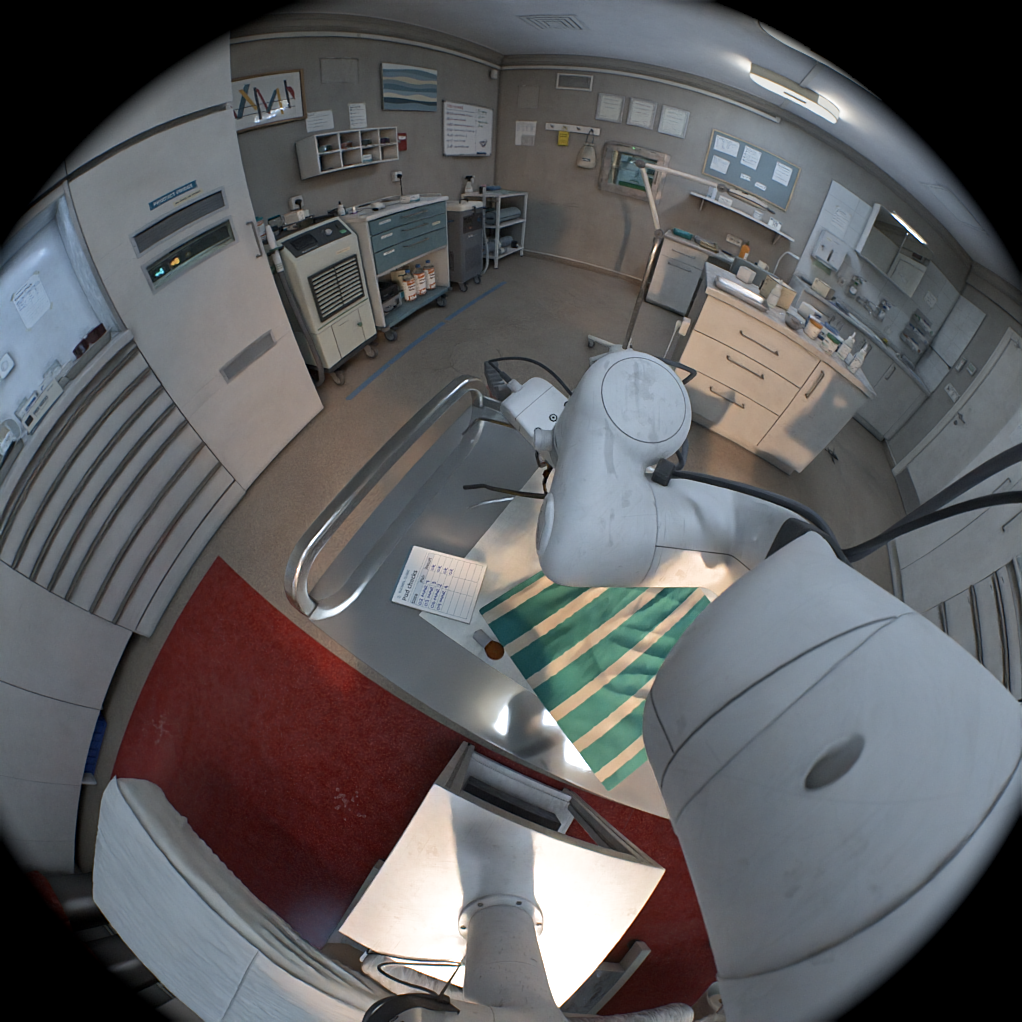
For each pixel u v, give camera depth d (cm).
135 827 22.7
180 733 85.0
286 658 106.2
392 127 96.7
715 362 132.3
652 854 78.9
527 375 181.9
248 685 99.6
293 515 133.7
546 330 209.7
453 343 196.5
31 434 29.4
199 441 101.2
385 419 161.3
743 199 72.5
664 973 47.8
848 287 145.0
